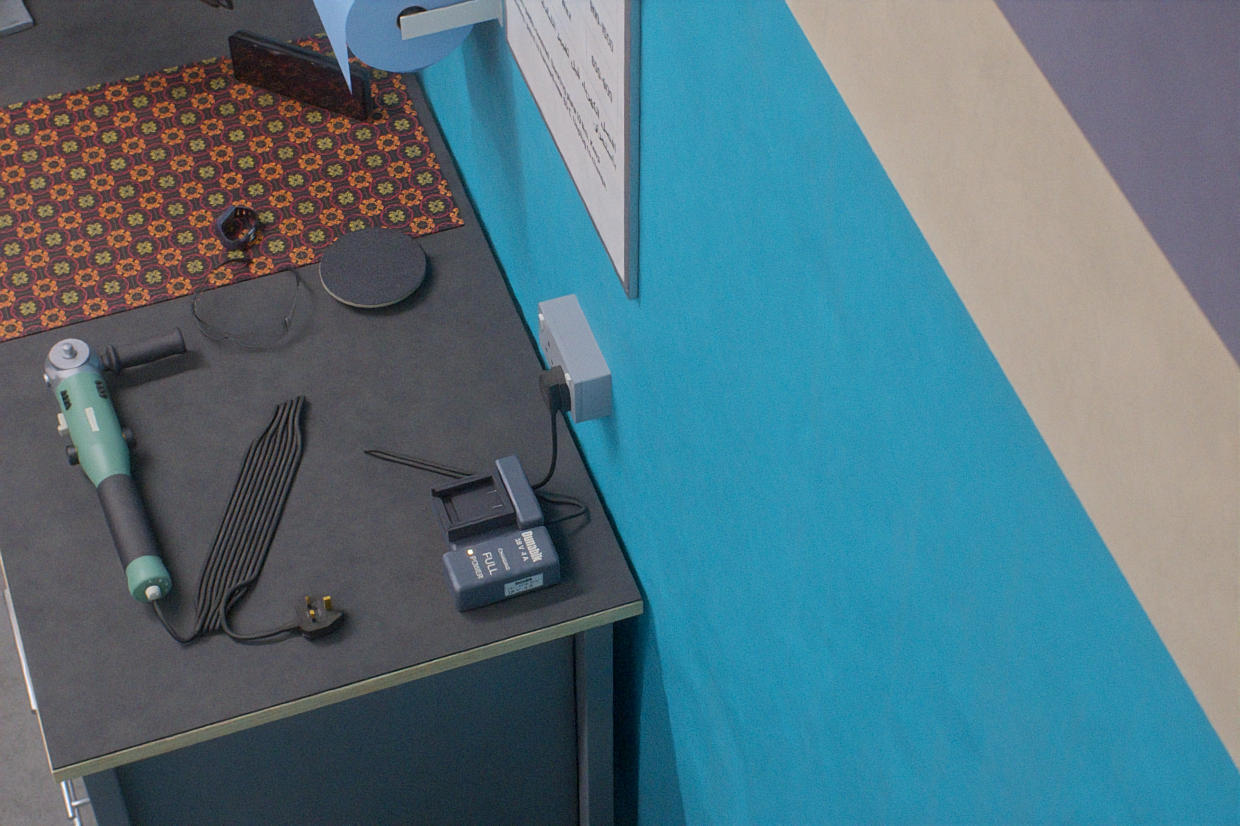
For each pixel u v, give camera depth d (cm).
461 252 349.8
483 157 343.0
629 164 259.5
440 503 314.4
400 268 344.5
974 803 207.8
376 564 315.4
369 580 313.8
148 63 374.4
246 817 332.1
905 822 229.1
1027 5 155.1
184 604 311.5
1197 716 158.7
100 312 342.2
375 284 342.6
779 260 220.7
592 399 302.9
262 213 354.2
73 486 323.3
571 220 299.2
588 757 342.7
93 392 324.5
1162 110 141.1
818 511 229.8
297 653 306.8
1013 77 160.2
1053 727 184.7
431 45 308.3
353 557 316.1
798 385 225.3
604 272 289.4
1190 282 143.4
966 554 193.3
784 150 210.9
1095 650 172.6
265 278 346.6
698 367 258.7
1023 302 168.6
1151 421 153.6
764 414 238.9
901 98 180.7
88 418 321.4
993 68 162.9
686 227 248.5
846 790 246.2
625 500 311.9
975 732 202.6
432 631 308.9
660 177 253.2
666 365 272.0
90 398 323.6
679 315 260.6
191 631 308.9
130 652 306.9
